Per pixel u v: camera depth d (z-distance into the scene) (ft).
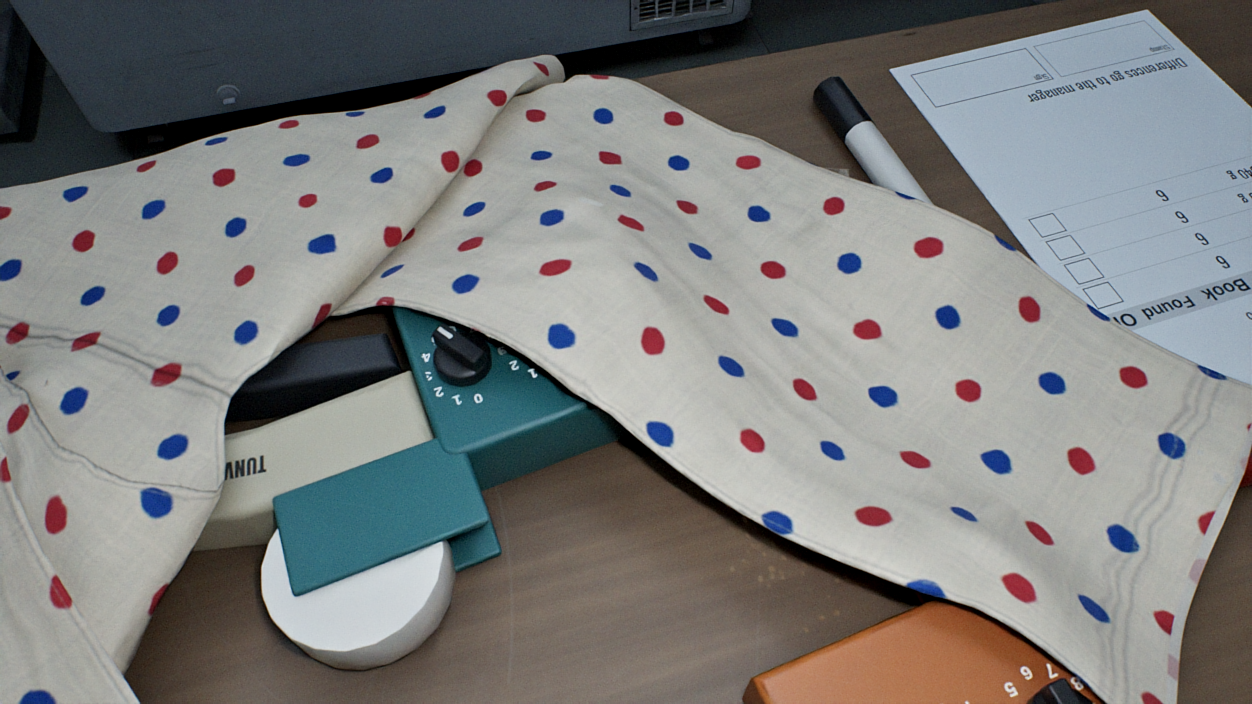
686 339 0.971
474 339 0.964
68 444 0.916
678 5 5.017
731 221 1.203
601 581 0.947
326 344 1.008
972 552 0.836
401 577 0.858
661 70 5.306
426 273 1.030
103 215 1.180
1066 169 1.285
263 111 5.086
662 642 0.912
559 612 0.928
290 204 1.131
